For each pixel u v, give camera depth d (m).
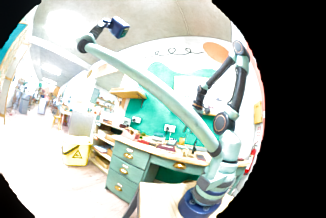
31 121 1.703
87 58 2.944
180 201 0.128
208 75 0.834
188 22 0.717
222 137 0.125
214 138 0.085
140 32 1.488
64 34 1.479
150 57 1.573
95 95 4.013
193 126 0.099
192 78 0.997
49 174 0.551
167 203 0.144
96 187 0.729
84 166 1.107
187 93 1.023
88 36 0.140
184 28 0.927
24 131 0.964
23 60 1.361
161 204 0.144
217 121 0.161
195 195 0.098
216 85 0.734
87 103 2.780
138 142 0.729
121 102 1.745
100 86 4.508
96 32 0.164
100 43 2.070
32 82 4.152
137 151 0.648
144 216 0.099
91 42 0.157
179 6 0.429
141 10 0.844
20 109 1.596
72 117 1.512
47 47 1.650
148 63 1.569
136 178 0.579
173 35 1.263
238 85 0.077
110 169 0.755
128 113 1.579
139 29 1.400
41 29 0.800
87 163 1.231
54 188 0.403
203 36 0.819
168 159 0.493
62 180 0.593
